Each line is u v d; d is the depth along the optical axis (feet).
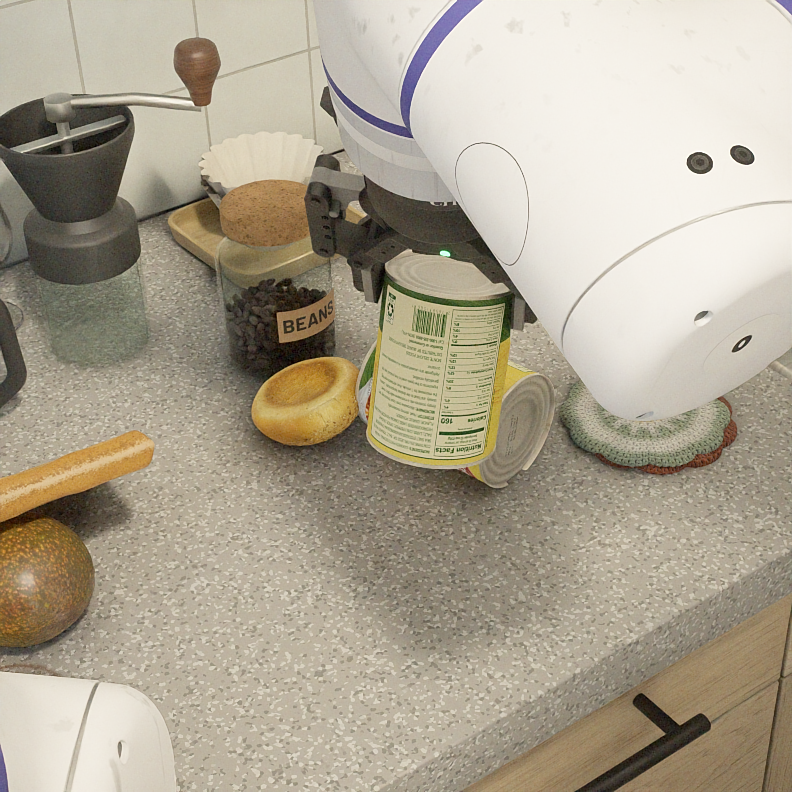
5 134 3.308
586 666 2.702
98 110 3.384
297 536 3.006
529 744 2.707
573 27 1.634
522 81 1.632
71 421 3.338
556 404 3.333
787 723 3.598
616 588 2.859
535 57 1.632
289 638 2.779
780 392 3.343
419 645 2.755
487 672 2.696
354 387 3.169
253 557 2.960
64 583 2.654
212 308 3.692
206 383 3.439
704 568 2.896
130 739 1.393
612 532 2.987
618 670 2.768
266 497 3.106
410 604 2.841
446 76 1.694
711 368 1.657
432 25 1.704
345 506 3.076
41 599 2.627
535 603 2.833
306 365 3.271
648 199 1.545
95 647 2.777
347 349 3.531
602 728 3.100
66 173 3.174
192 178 4.089
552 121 1.608
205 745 2.582
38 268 3.369
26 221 3.380
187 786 2.513
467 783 2.647
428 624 2.797
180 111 3.968
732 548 2.939
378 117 2.003
